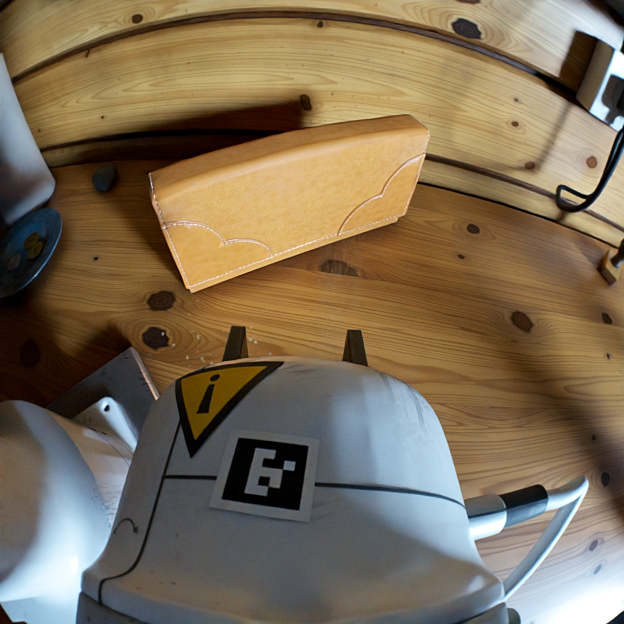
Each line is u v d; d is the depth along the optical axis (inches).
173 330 9.06
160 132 13.21
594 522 6.01
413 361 8.93
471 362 8.96
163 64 9.47
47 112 10.68
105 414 7.02
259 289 9.85
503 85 8.45
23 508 2.50
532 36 6.19
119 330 8.95
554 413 8.12
